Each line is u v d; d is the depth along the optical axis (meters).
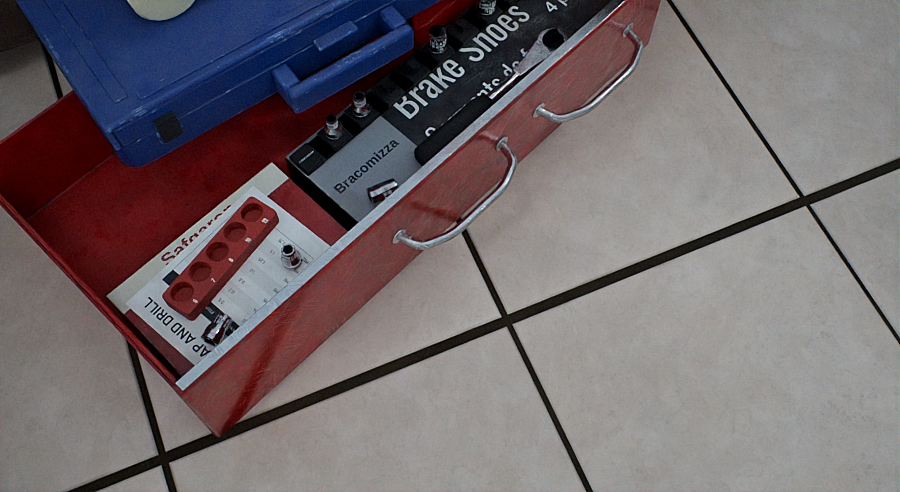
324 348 0.825
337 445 0.786
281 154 0.911
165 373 0.701
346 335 0.831
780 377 0.819
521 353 0.827
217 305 0.783
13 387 0.804
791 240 0.881
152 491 0.766
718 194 0.903
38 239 0.768
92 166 0.897
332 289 0.761
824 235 0.885
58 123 0.826
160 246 0.864
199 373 0.683
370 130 0.866
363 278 0.797
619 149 0.925
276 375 0.790
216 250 0.802
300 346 0.788
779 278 0.863
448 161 0.773
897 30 0.999
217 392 0.720
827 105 0.953
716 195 0.902
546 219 0.887
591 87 0.930
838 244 0.880
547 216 0.889
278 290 0.790
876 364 0.826
